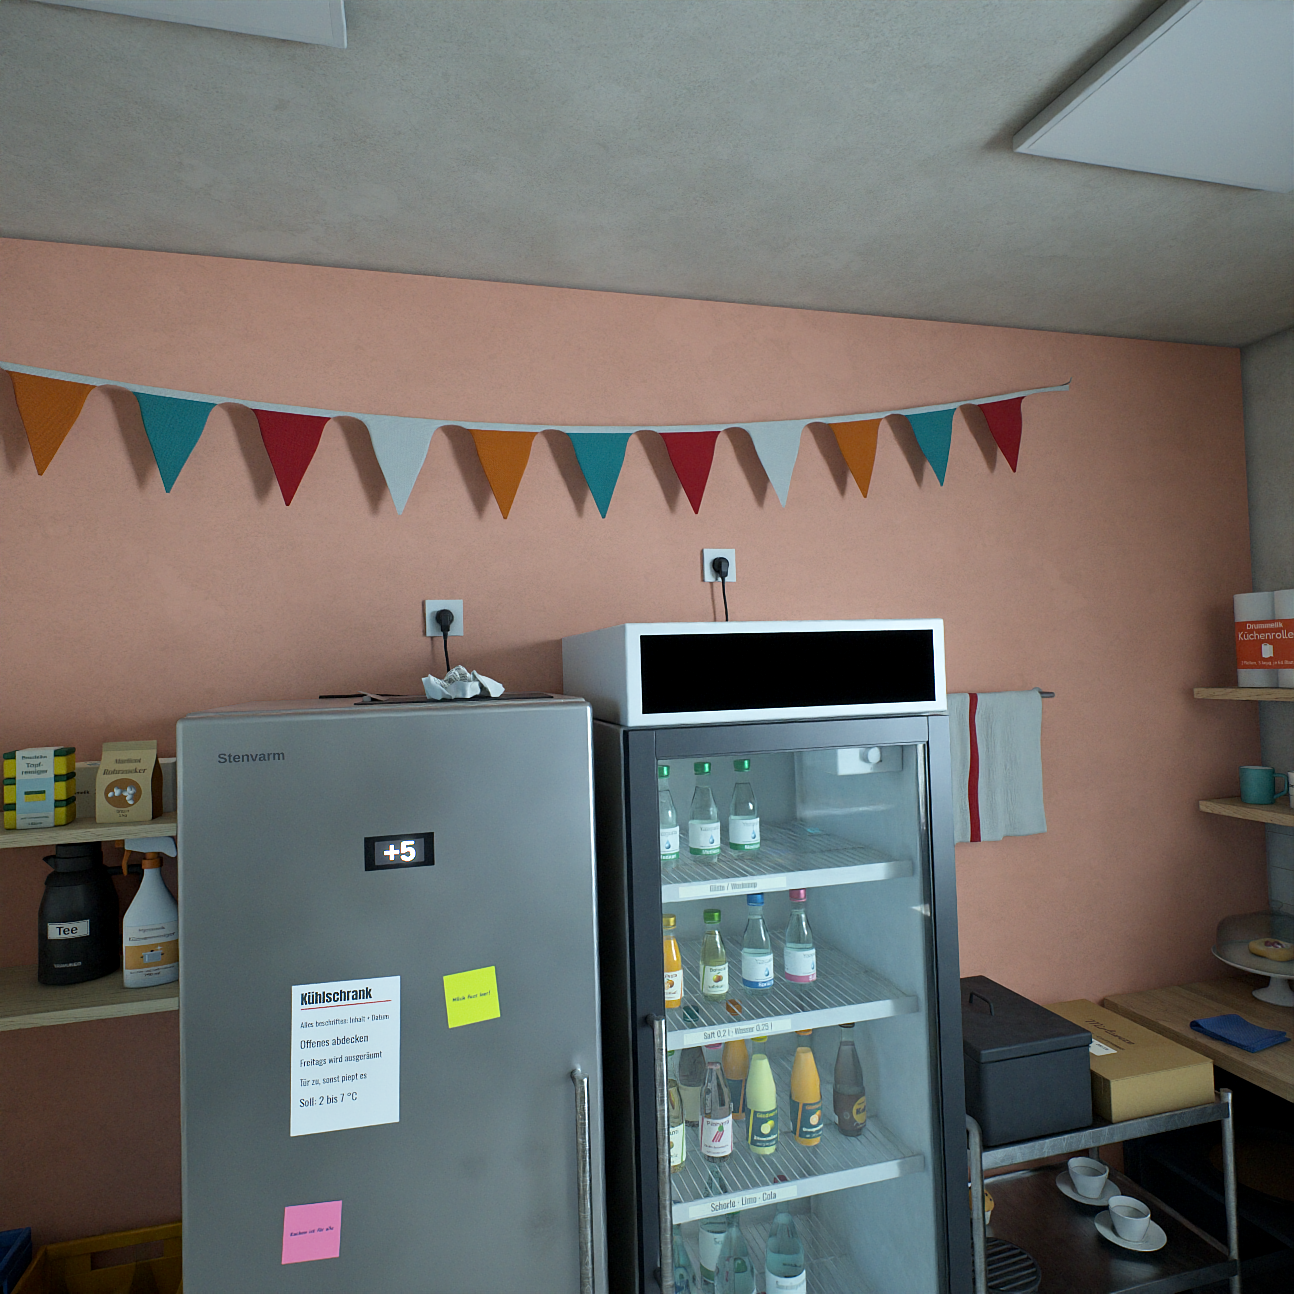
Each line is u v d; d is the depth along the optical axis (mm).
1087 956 2378
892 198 1700
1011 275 2061
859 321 2266
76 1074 1725
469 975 1305
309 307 1901
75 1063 1726
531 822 1340
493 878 1321
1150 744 2464
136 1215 1744
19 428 1743
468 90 1347
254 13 1140
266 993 1230
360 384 1923
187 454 1770
